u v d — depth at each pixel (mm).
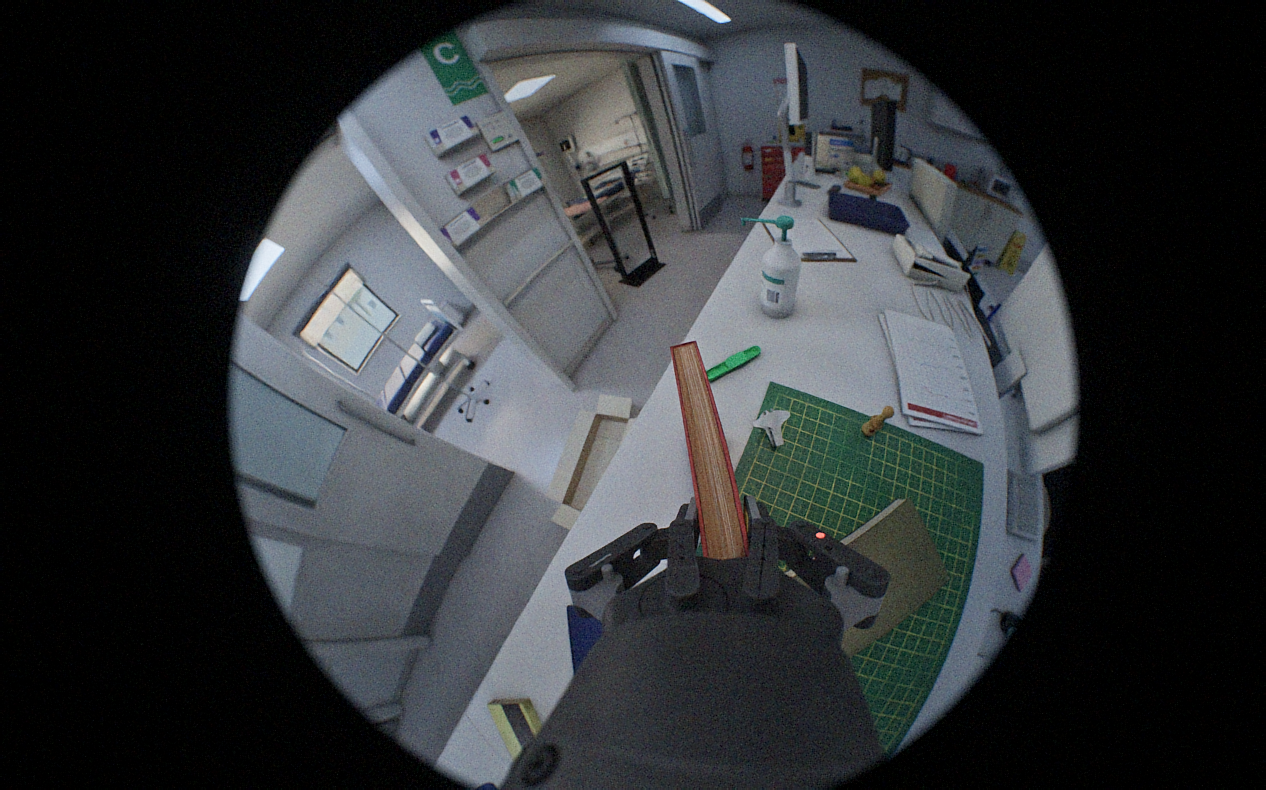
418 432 1018
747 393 405
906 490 247
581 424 1634
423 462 1073
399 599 959
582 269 1739
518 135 841
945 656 104
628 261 2833
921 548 184
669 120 1663
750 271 563
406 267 2512
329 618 466
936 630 132
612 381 1897
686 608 64
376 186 477
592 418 1645
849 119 1408
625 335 2119
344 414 645
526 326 1531
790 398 375
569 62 1210
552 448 1746
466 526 1415
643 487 376
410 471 1006
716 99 1975
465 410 2332
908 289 405
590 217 3359
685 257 2541
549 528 1442
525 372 2290
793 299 425
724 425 390
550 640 279
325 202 704
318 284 1420
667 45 944
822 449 321
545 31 420
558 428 1821
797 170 985
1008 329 232
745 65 1380
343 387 624
